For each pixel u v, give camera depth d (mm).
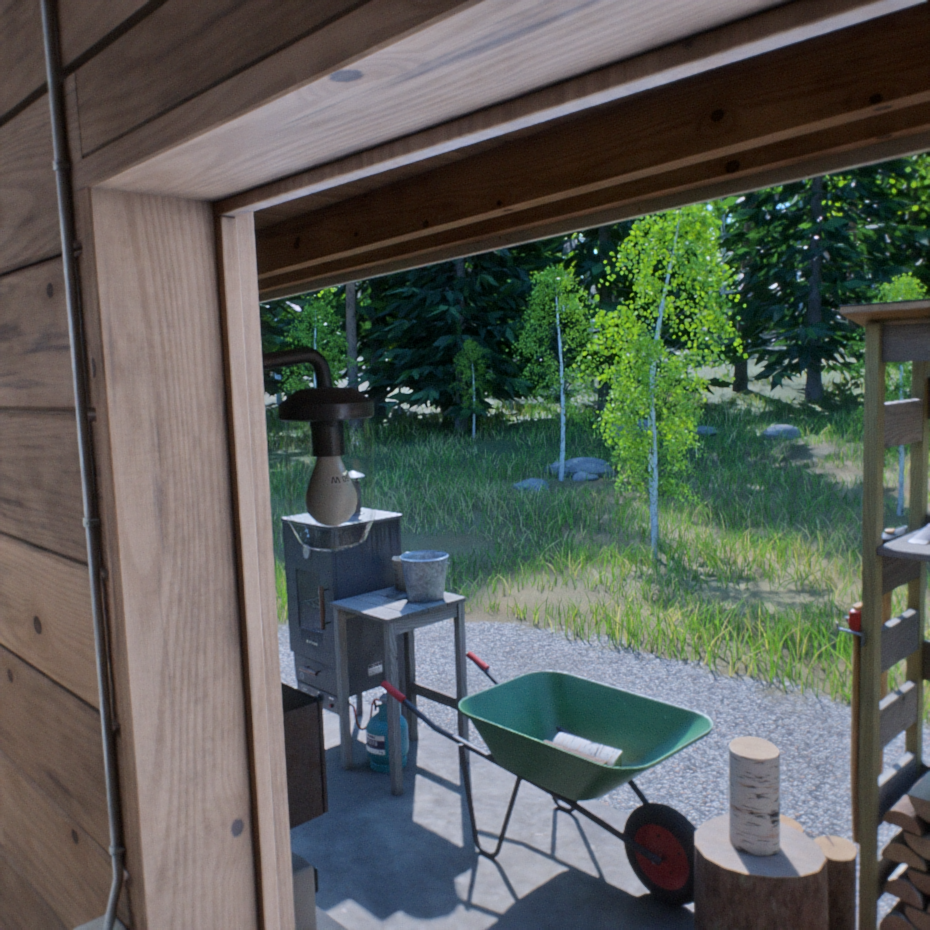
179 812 760
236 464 768
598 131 1564
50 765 919
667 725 3217
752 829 2527
